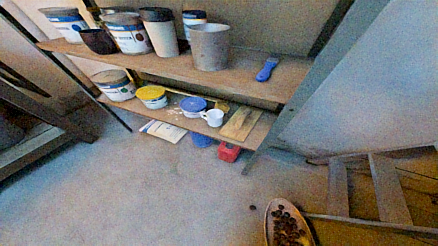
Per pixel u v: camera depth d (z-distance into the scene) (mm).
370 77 487
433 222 781
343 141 780
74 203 825
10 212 789
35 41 572
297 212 734
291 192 883
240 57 488
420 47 386
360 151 794
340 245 708
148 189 885
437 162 664
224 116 742
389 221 485
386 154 654
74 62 1209
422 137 592
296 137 907
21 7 880
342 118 662
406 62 421
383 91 507
